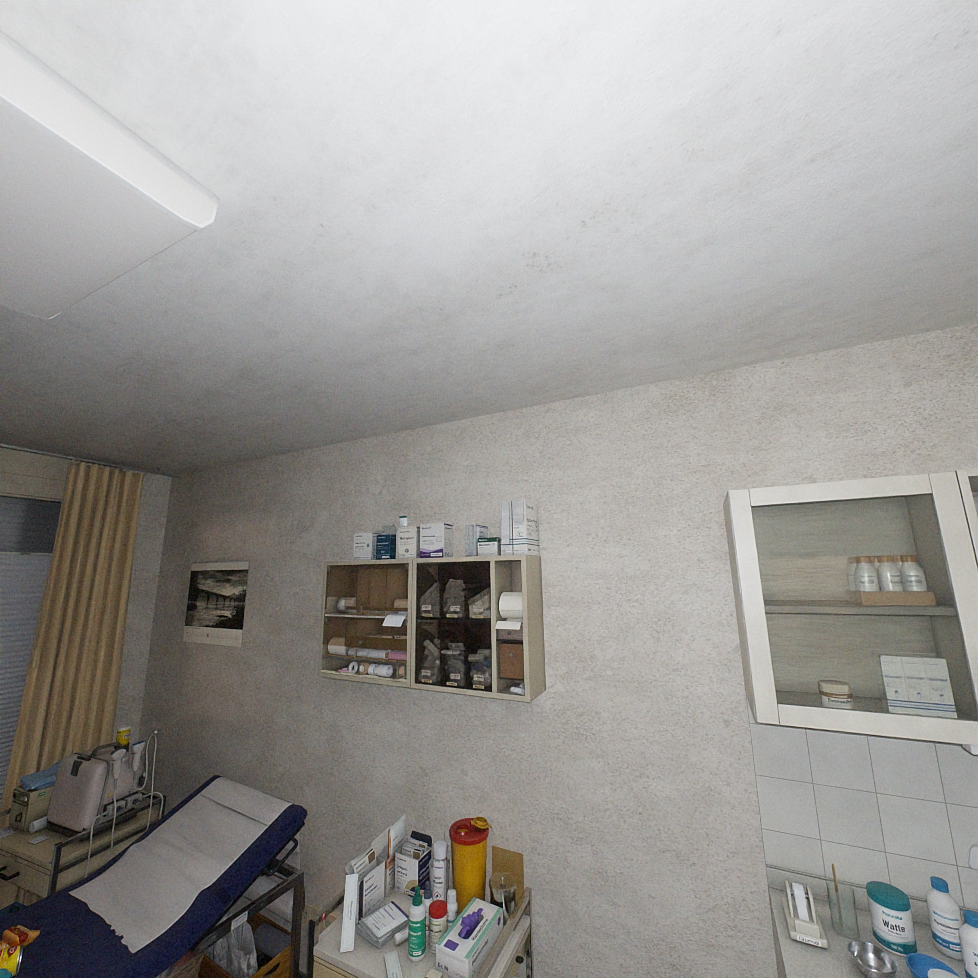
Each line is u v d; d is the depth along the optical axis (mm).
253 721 2328
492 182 814
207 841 1766
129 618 2774
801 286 1125
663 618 1540
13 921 1482
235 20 565
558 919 1518
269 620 2405
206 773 2419
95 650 2512
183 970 1603
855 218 905
